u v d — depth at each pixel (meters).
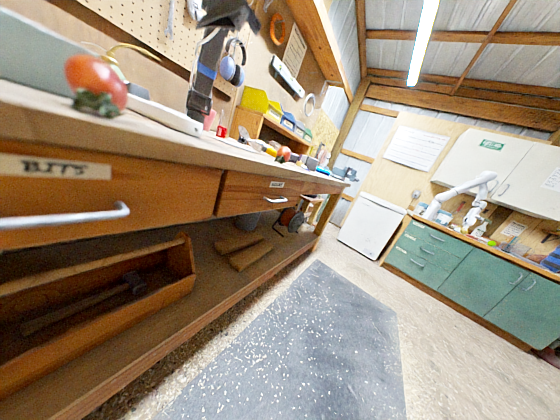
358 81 2.702
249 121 0.990
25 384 0.380
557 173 1.627
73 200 0.225
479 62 1.909
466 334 1.619
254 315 0.998
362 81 2.658
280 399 0.702
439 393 0.983
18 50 0.203
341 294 1.465
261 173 0.485
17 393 0.374
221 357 0.756
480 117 2.127
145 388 0.598
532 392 1.259
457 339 1.499
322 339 1.016
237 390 0.678
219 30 0.447
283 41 1.086
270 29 0.953
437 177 2.080
